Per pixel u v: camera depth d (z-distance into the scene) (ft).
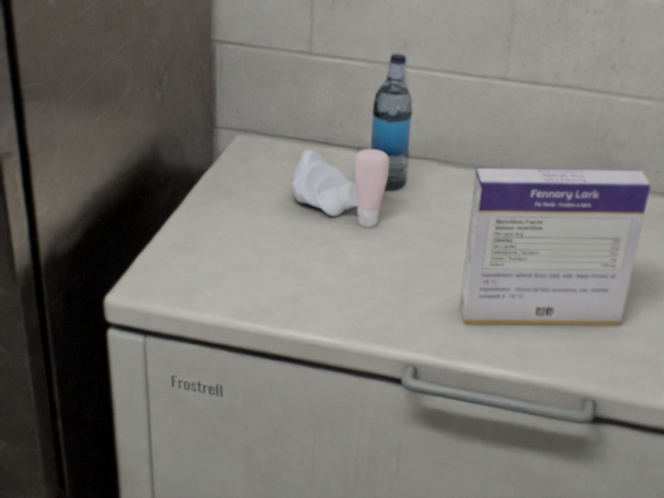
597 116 7.100
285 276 5.811
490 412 5.308
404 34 7.164
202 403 5.770
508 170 5.192
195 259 5.923
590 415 5.011
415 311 5.574
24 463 5.861
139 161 6.472
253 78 7.609
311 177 6.330
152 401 5.856
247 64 7.567
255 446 5.825
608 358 5.290
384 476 5.693
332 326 5.432
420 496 5.697
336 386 5.476
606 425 5.189
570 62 6.969
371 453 5.637
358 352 5.320
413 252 6.073
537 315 5.478
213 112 7.826
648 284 5.880
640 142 7.113
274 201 6.517
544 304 5.445
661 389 5.097
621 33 6.794
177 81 6.864
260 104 7.696
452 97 7.296
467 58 7.133
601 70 6.943
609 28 6.798
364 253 6.044
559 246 5.271
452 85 7.253
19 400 5.630
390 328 5.436
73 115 5.516
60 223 5.576
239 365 5.573
